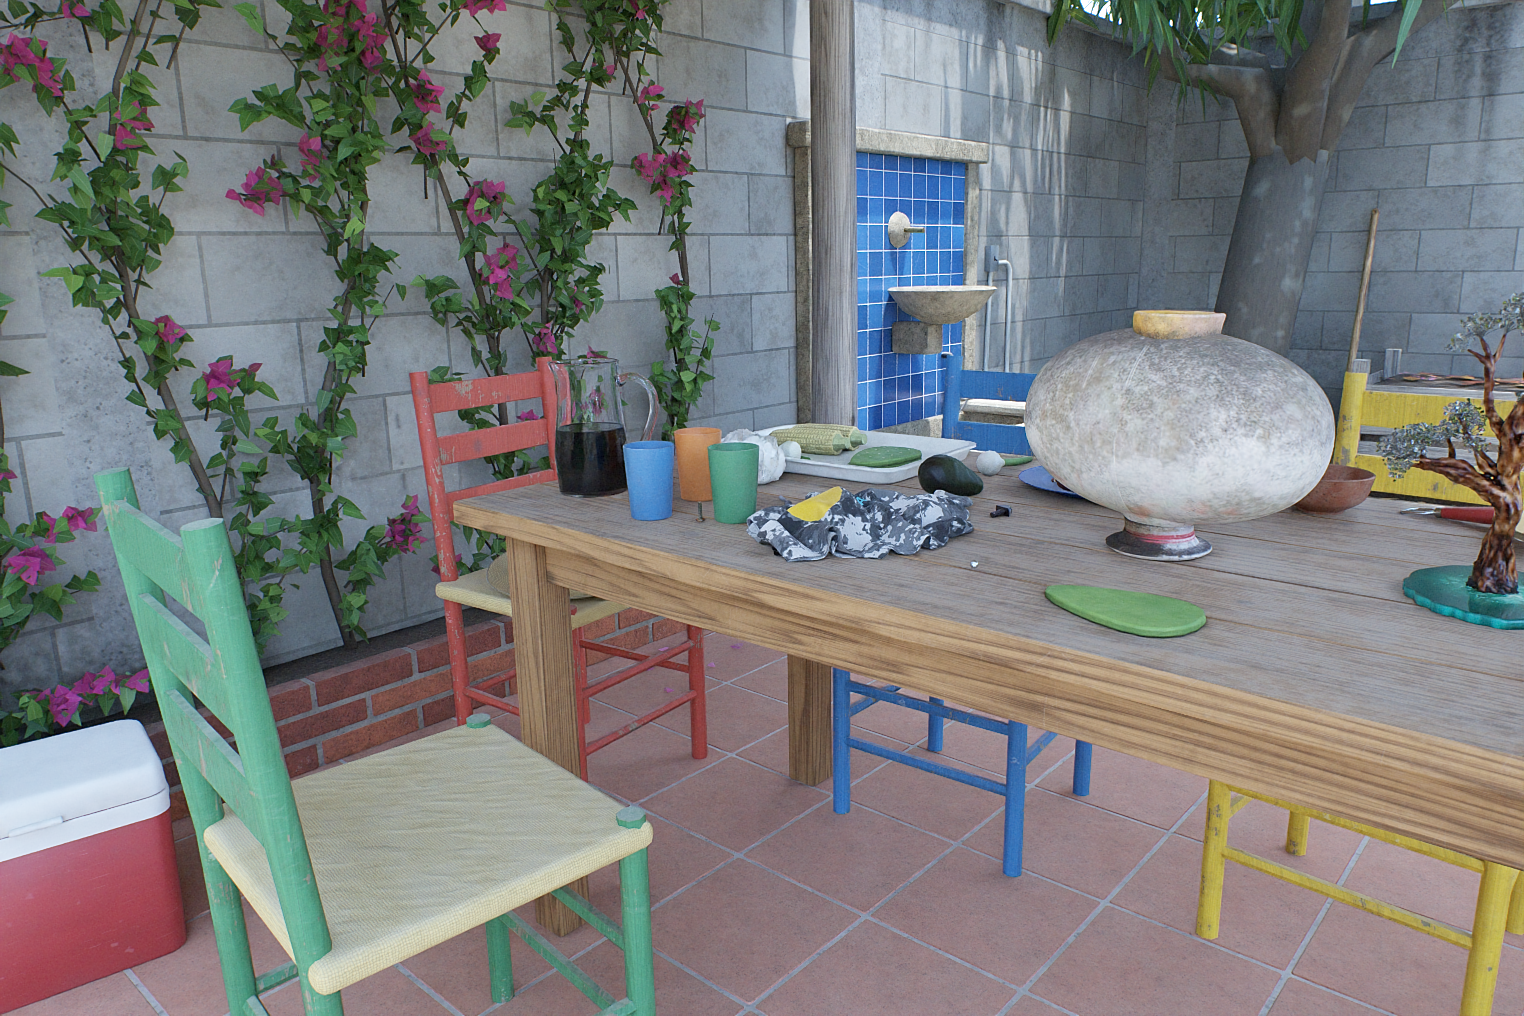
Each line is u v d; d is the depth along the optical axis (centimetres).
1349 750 83.4
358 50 231.6
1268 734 87.4
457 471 286.7
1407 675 90.6
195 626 240.3
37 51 188.9
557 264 287.0
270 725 95.5
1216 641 99.6
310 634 261.4
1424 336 519.1
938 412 456.3
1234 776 97.4
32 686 217.2
